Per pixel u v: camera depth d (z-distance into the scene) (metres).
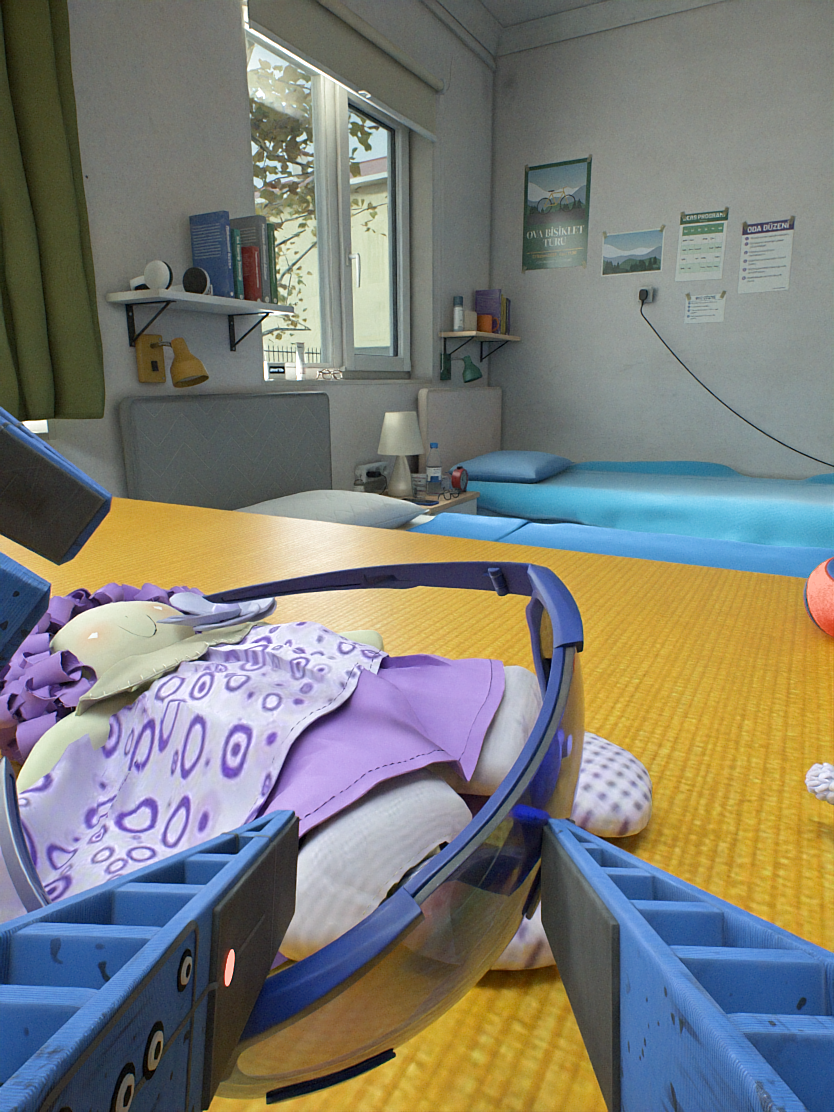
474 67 3.375
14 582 0.098
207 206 2.051
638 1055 0.079
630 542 2.000
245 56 2.113
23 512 0.164
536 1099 0.186
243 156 2.151
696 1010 0.063
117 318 1.834
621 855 0.116
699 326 3.344
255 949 0.108
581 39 3.330
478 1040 0.202
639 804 0.278
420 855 0.239
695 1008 0.064
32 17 1.407
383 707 0.282
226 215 1.918
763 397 3.275
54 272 1.515
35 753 0.296
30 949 0.077
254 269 2.034
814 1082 0.060
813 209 3.027
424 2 2.908
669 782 0.331
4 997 0.063
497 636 0.519
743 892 0.260
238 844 0.123
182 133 1.946
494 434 3.858
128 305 1.853
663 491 2.942
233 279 1.986
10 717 0.311
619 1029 0.087
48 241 1.498
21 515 0.164
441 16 3.031
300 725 0.270
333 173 2.724
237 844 0.122
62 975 0.077
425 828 0.243
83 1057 0.055
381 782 0.250
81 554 0.773
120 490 1.902
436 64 3.070
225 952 0.092
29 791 0.277
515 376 3.847
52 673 0.324
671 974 0.071
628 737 0.372
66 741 0.302
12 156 1.403
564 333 3.666
